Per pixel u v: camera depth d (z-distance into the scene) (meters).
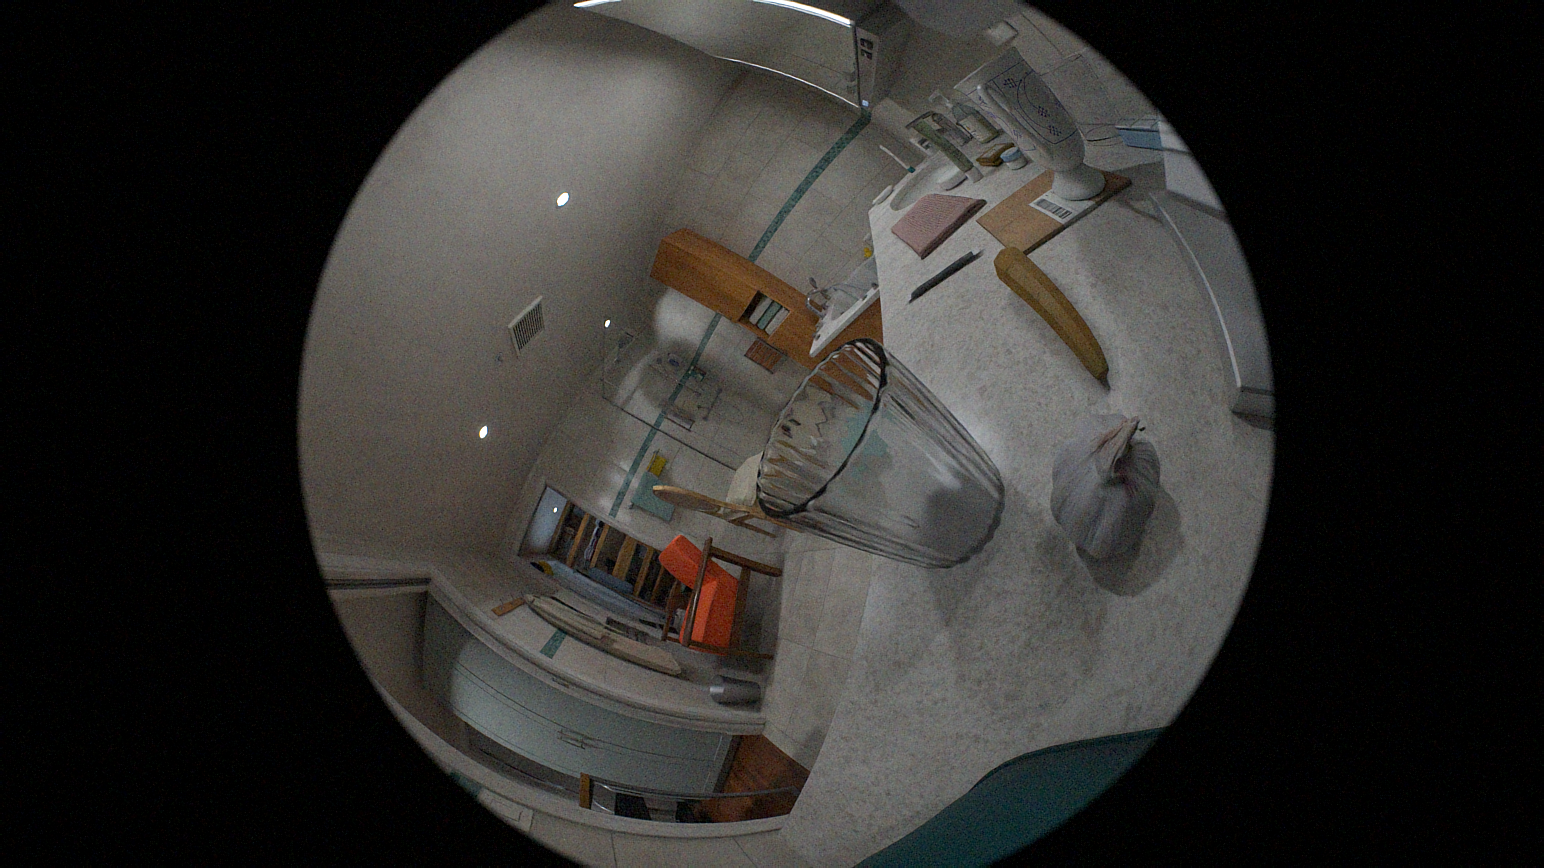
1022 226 0.128
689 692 1.010
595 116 0.342
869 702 0.085
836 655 0.942
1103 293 0.060
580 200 0.790
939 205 0.288
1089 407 0.069
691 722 0.698
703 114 0.894
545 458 1.973
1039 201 0.105
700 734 0.749
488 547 1.103
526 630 0.646
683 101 0.639
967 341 0.170
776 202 1.598
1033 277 0.095
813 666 0.988
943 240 0.259
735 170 1.392
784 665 1.131
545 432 1.940
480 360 0.730
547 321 1.254
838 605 1.151
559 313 1.351
